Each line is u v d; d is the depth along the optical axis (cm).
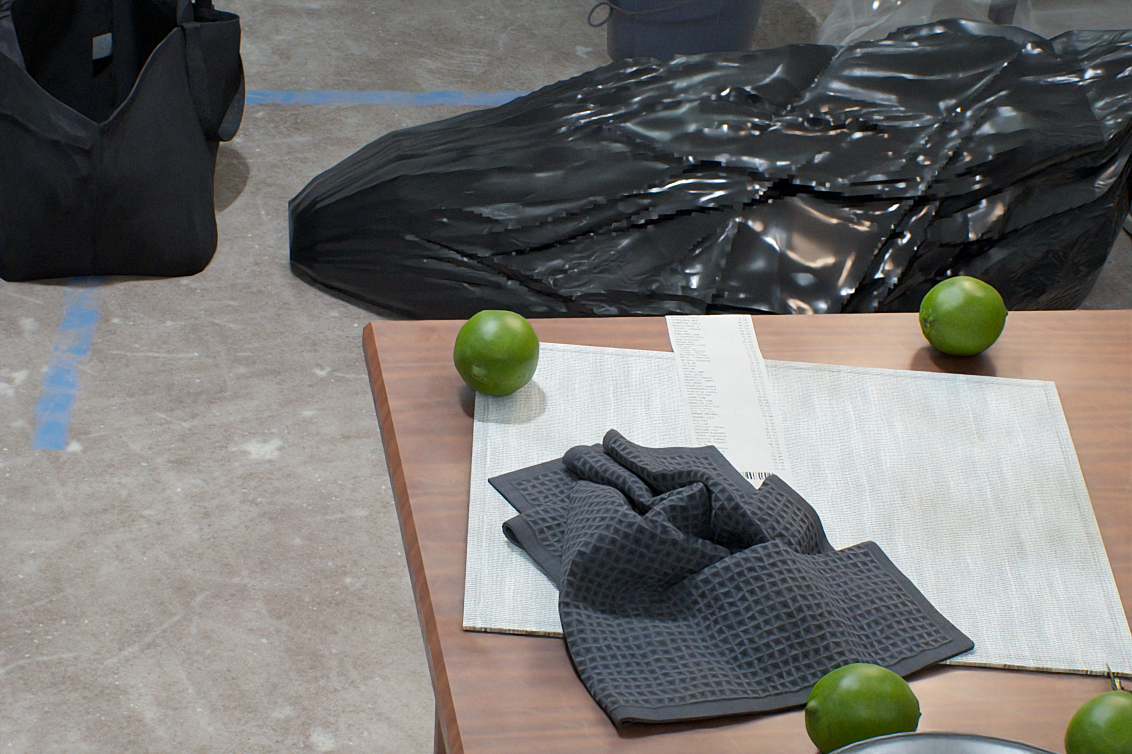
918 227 323.9
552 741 158.3
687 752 158.5
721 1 406.7
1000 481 186.6
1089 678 168.3
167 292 346.9
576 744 158.3
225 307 344.9
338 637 286.9
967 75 344.0
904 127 331.8
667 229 325.4
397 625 289.7
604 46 425.8
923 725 162.7
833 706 155.6
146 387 326.6
